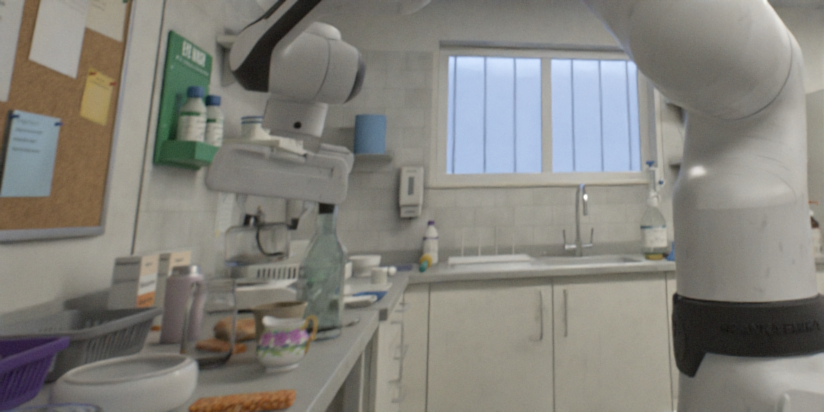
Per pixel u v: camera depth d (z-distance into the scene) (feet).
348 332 4.246
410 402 7.728
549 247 10.366
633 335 8.474
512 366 8.066
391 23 10.676
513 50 11.433
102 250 4.577
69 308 4.084
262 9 8.214
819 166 11.089
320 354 3.600
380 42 10.566
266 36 2.686
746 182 1.538
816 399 1.382
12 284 3.638
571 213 10.589
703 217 1.539
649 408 8.309
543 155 11.124
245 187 3.041
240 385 2.982
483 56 11.315
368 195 9.970
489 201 10.347
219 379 3.102
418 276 8.005
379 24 10.629
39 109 3.787
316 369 3.253
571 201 10.634
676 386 8.446
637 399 8.302
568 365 8.213
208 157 5.664
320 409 2.830
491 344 8.071
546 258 9.920
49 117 3.870
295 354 3.237
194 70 5.980
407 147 10.260
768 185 1.529
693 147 1.795
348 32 10.490
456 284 8.141
